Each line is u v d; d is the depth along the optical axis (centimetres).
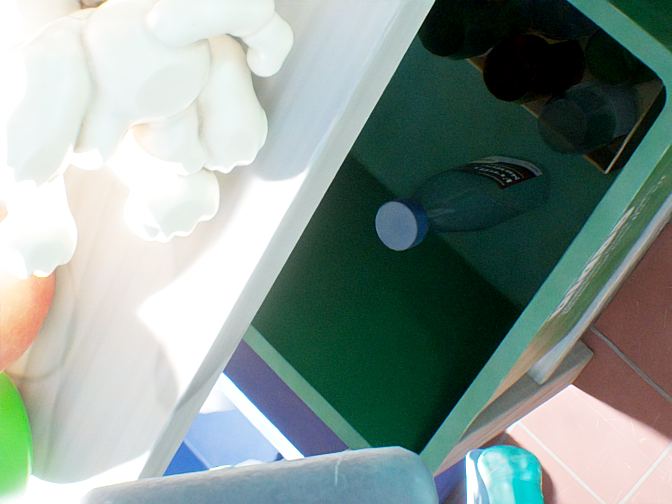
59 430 55.8
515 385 127.0
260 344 111.2
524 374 129.1
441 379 115.7
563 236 123.8
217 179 45.8
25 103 39.1
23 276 42.8
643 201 104.2
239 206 47.2
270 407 133.4
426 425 110.3
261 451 169.7
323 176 46.2
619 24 86.5
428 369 116.0
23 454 53.7
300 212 46.9
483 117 126.9
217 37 43.2
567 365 133.9
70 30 40.3
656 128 86.2
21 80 39.2
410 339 118.2
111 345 52.7
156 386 51.6
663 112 85.7
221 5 40.0
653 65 85.5
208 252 48.5
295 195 45.7
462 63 127.3
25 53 39.4
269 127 45.7
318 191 46.8
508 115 125.2
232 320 49.1
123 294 51.8
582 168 121.4
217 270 48.4
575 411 140.9
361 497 8.0
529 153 124.5
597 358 138.2
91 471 55.0
